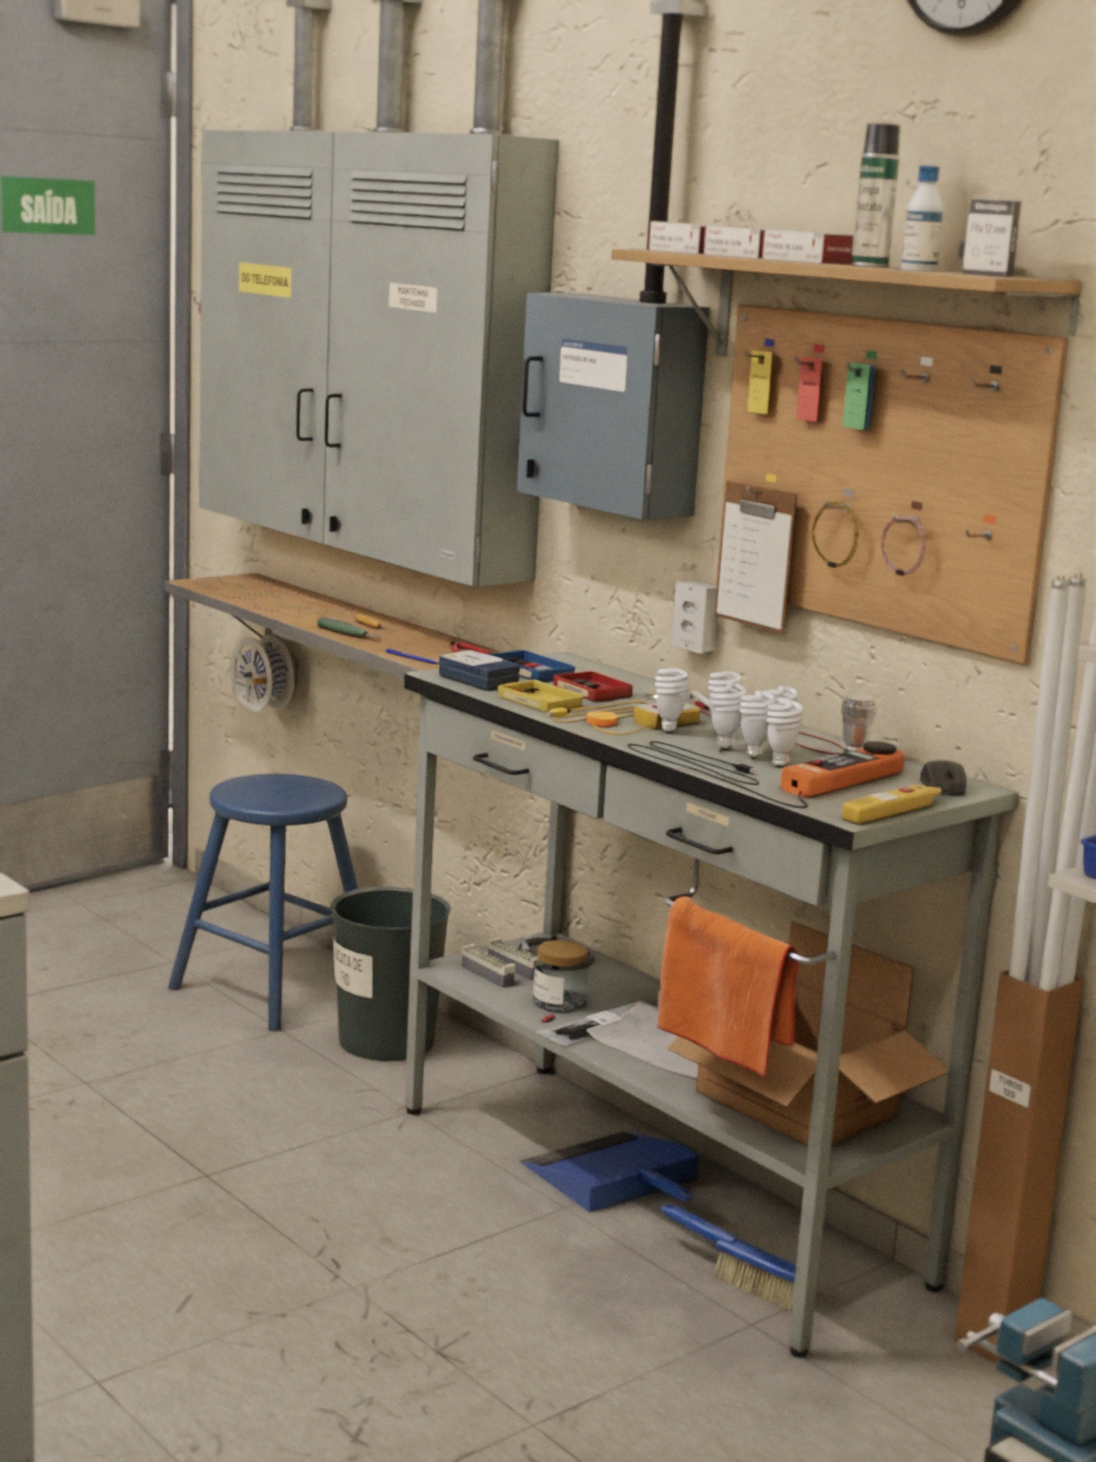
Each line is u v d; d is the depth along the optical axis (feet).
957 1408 9.523
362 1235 10.801
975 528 9.743
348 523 13.090
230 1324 9.887
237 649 14.702
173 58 25.378
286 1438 9.009
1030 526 9.493
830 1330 10.131
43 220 14.419
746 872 9.616
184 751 16.136
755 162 10.604
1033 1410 4.490
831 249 9.791
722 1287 10.480
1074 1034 9.604
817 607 10.611
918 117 9.746
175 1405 9.207
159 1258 10.457
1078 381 9.243
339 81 13.379
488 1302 10.213
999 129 9.395
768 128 10.502
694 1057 10.122
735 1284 10.517
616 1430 9.204
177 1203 11.031
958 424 9.740
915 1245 10.707
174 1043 13.080
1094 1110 9.716
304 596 14.225
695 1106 10.343
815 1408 9.460
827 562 10.409
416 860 11.837
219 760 15.806
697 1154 11.604
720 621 11.263
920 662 10.186
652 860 11.976
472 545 12.100
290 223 13.151
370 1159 11.657
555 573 12.321
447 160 11.798
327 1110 12.248
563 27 11.616
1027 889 9.425
